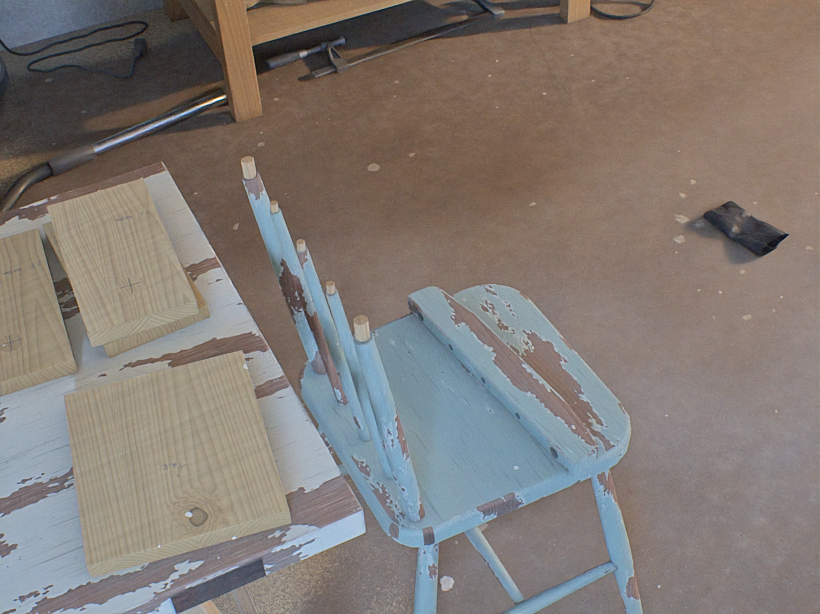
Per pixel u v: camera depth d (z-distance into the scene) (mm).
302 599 1879
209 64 3054
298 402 1198
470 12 3181
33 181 2689
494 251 2467
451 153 2722
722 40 3022
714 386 2165
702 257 2422
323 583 1899
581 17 3122
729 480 2008
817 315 2285
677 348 2239
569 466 1472
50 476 1142
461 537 1951
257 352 1252
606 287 2371
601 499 1612
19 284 1320
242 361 1216
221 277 1341
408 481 1371
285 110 2882
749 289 2347
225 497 1090
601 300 2345
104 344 1243
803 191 2563
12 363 1229
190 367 1213
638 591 1774
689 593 1852
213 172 2713
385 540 1954
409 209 2581
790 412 2111
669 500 1984
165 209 1437
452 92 2904
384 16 3187
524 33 3090
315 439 1161
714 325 2279
